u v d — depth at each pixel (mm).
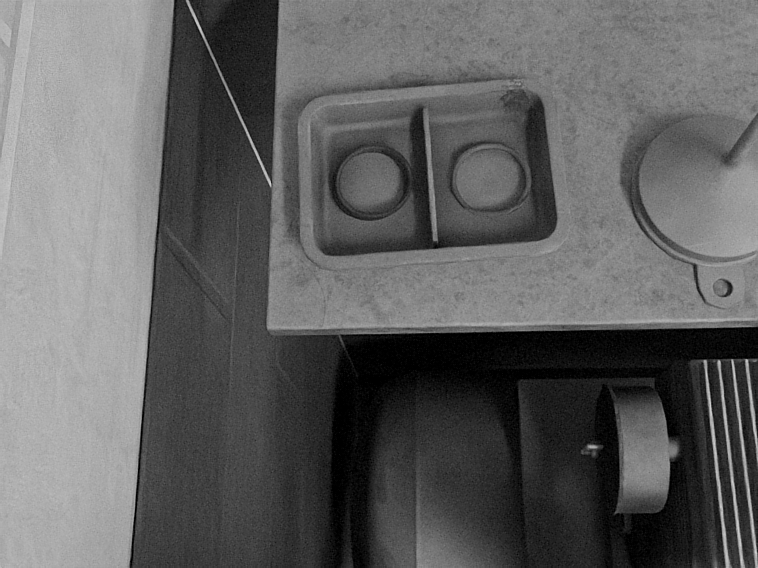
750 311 473
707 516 798
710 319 473
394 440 1235
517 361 1724
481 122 517
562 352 1655
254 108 800
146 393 544
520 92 503
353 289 494
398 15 544
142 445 535
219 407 715
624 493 813
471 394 1281
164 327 579
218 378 714
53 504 410
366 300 492
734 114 507
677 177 470
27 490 385
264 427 891
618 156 505
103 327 476
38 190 402
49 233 412
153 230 564
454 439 1219
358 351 1652
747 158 458
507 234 495
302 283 498
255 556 837
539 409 1177
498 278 489
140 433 537
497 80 503
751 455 804
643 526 987
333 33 544
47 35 415
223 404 728
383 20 544
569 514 1134
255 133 844
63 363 425
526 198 496
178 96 623
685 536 844
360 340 1579
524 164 501
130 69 527
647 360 1713
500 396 1273
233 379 765
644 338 1558
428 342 1588
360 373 1828
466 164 510
